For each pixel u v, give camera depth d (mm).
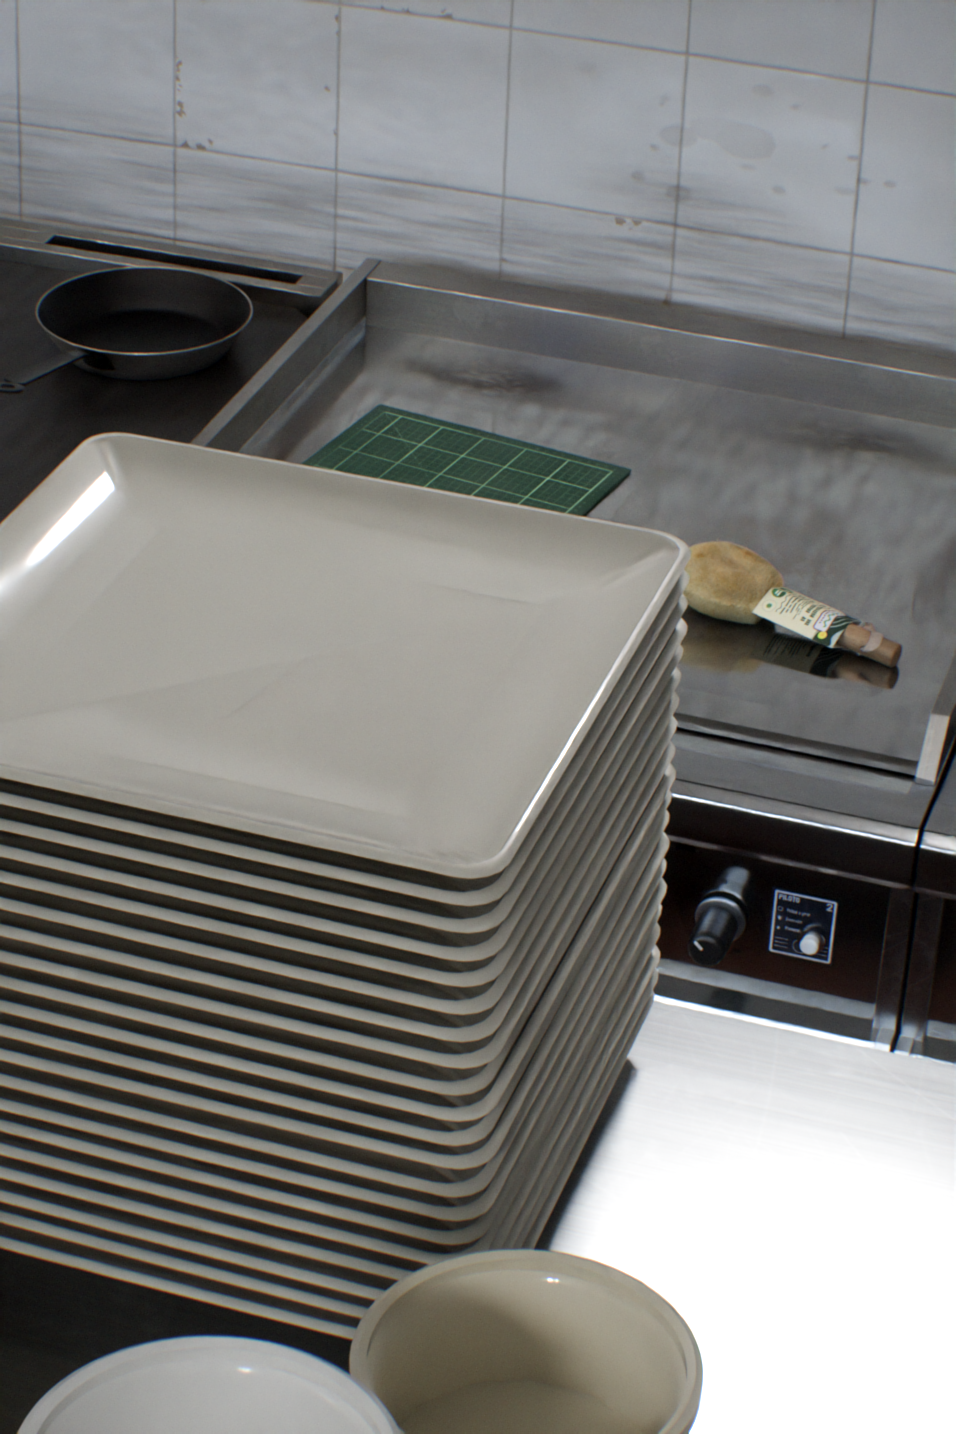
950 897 2808
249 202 3790
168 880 932
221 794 933
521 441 3435
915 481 3401
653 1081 1130
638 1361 787
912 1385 999
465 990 922
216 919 929
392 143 3694
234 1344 699
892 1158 1097
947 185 3503
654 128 3582
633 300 3694
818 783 2850
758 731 2955
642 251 3660
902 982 2905
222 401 3464
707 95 3542
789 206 3575
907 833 2793
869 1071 1139
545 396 3542
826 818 2811
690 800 2840
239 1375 700
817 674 3043
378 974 937
